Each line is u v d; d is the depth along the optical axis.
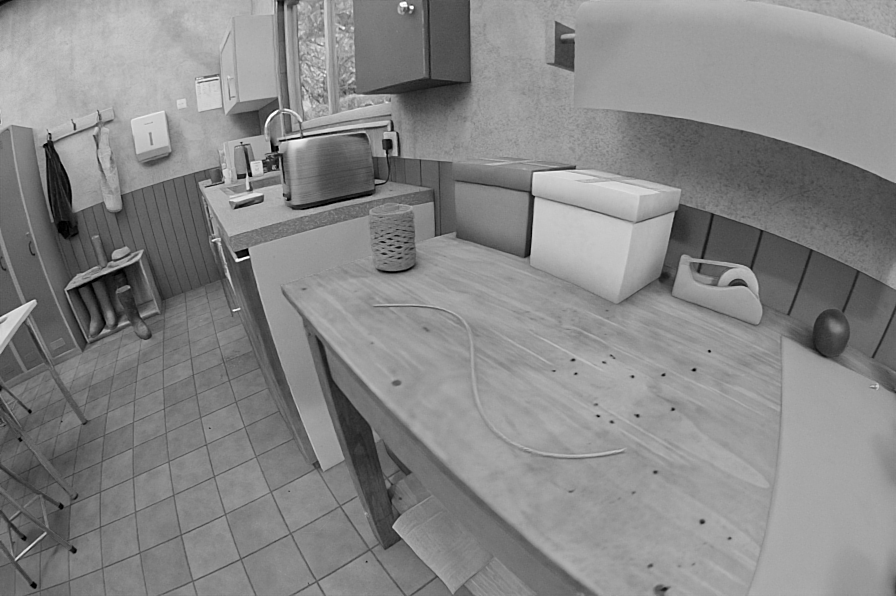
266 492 1.087
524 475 0.235
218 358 1.794
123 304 1.854
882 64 0.104
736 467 0.210
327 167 0.868
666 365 0.332
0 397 0.567
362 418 0.657
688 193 0.503
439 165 0.998
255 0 1.860
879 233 0.243
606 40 0.373
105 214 1.907
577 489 0.220
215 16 1.824
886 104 0.123
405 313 0.442
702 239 0.511
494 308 0.449
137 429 1.264
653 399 0.291
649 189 0.419
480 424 0.281
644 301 0.458
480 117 0.807
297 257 0.849
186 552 0.821
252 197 1.024
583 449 0.251
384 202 0.957
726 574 0.140
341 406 0.610
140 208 2.107
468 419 0.286
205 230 2.571
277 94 1.903
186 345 1.905
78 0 0.949
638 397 0.295
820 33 0.154
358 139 0.896
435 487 0.367
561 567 0.174
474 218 0.650
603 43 0.379
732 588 0.130
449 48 0.699
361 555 0.913
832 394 0.249
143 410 1.379
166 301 2.480
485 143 0.829
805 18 0.162
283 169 0.860
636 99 0.383
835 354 0.283
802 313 0.391
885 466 0.144
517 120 0.729
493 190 0.593
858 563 0.093
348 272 0.564
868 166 0.173
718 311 0.424
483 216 0.632
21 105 1.013
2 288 1.160
